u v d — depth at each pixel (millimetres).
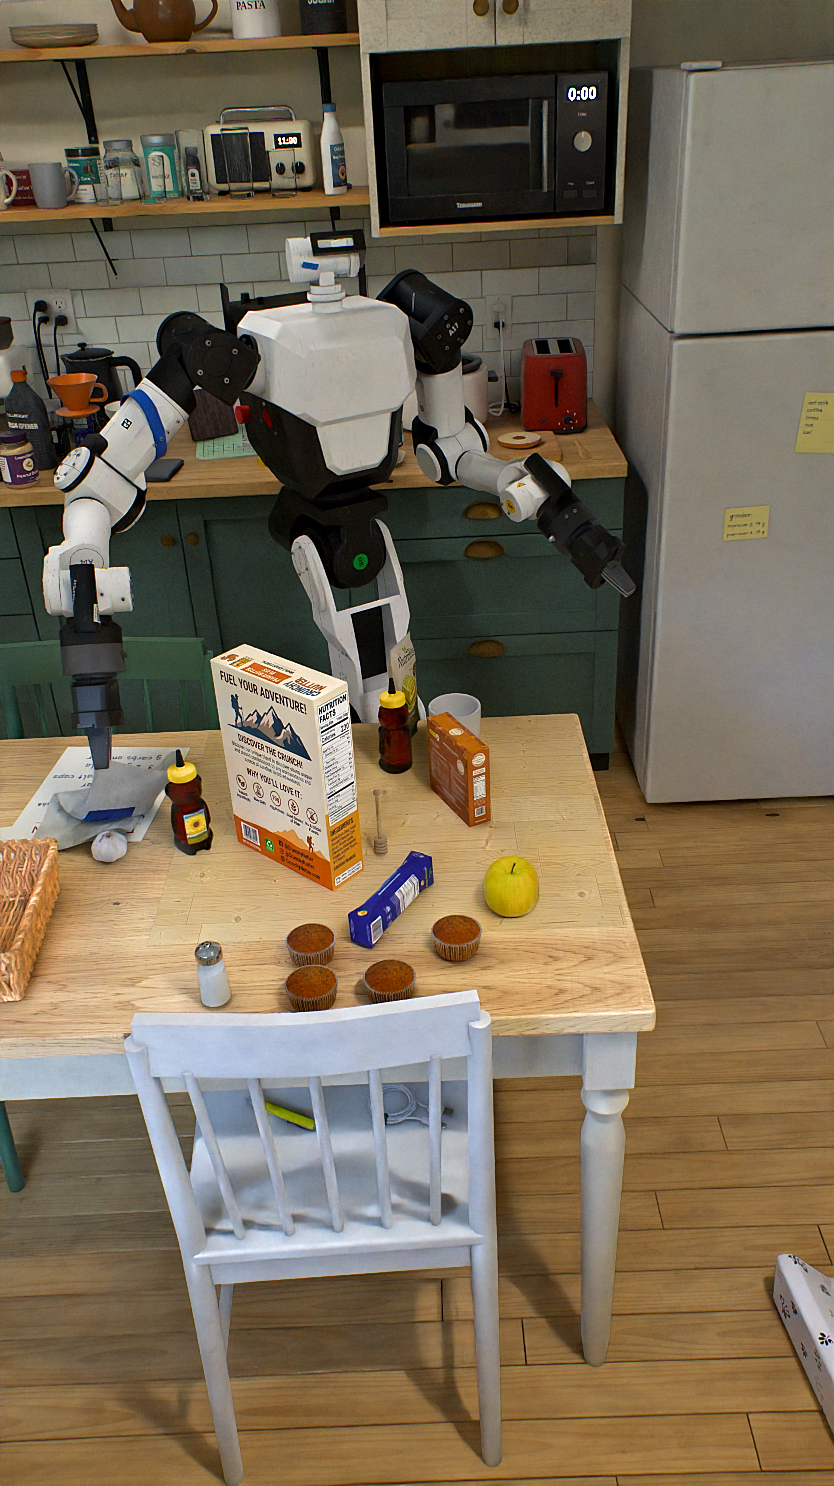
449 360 2126
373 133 2612
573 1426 1738
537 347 3096
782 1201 2054
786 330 2516
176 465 2864
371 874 1673
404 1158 1605
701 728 2960
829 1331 1736
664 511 2679
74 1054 1434
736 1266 1950
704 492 2654
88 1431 1768
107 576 1696
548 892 1617
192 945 1557
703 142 2305
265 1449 1731
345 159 2998
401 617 2201
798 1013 2446
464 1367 1825
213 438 3111
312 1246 1495
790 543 2717
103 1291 1967
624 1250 1984
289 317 1923
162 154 2884
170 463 2879
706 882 2842
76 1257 2025
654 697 2916
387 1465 1703
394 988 1417
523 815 1785
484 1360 1599
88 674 1691
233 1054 1261
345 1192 1561
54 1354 1875
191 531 2864
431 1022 1259
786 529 2700
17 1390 1828
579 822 1761
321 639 3020
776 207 2364
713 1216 2034
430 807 1816
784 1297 1829
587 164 2640
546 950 1514
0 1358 1875
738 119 2286
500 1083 2316
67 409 2870
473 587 2952
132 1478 1706
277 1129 1659
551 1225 2032
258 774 1644
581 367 2920
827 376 2530
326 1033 1246
